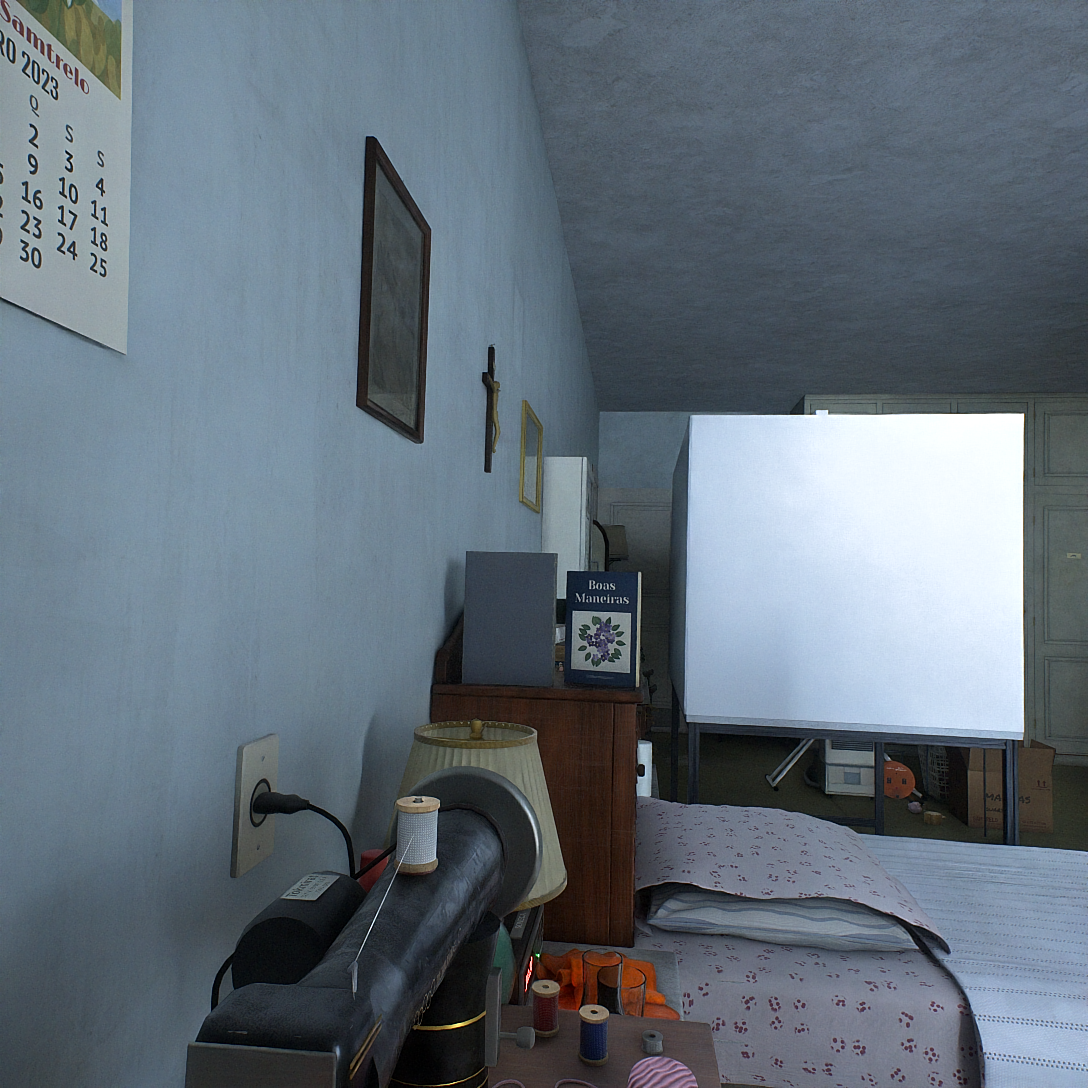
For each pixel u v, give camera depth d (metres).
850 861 1.731
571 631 1.558
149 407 0.625
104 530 0.576
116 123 0.577
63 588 0.538
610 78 2.622
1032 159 3.064
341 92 1.005
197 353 0.690
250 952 0.574
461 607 1.739
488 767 0.981
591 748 1.442
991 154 3.031
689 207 3.463
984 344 5.228
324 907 0.593
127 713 0.607
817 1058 1.390
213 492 0.719
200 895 0.717
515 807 0.682
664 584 7.098
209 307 0.708
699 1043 0.811
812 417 2.519
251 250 0.782
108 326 0.567
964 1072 1.360
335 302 0.994
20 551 0.501
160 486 0.641
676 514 3.368
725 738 6.878
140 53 0.612
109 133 0.570
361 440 1.094
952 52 2.483
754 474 2.531
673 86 2.656
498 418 2.142
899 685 2.450
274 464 0.836
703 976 1.430
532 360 2.782
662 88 2.667
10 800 0.499
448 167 1.548
